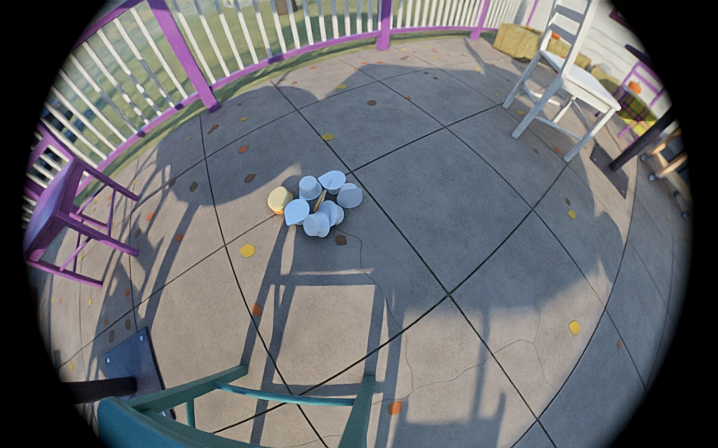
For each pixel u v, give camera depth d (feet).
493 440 1.272
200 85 3.139
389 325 1.919
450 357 1.739
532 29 4.537
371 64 4.360
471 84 3.978
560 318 1.768
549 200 2.509
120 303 1.932
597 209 2.416
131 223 2.553
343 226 2.410
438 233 2.336
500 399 1.475
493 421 1.375
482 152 2.922
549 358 1.584
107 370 1.425
